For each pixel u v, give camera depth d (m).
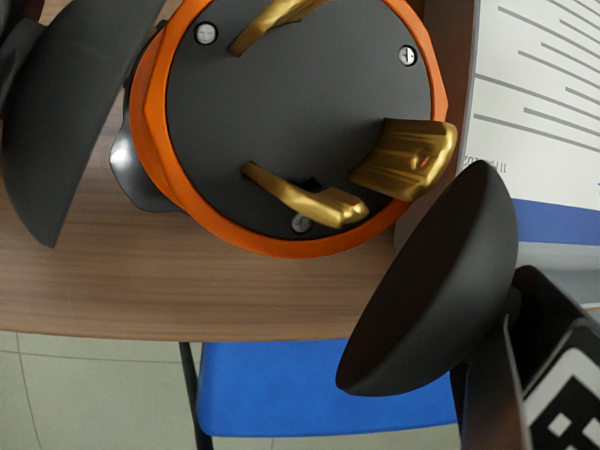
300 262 0.151
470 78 0.110
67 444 0.913
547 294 0.055
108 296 0.136
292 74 0.068
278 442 1.064
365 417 0.552
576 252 0.187
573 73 0.162
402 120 0.068
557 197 0.172
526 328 0.057
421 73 0.073
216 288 0.146
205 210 0.068
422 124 0.062
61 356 0.871
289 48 0.067
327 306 0.158
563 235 0.177
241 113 0.067
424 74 0.074
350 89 0.071
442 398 0.583
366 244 0.157
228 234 0.070
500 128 0.156
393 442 1.171
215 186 0.068
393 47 0.071
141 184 0.119
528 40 0.152
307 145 0.071
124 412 0.936
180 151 0.066
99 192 0.129
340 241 0.075
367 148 0.074
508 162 0.160
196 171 0.067
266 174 0.057
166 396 0.955
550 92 0.160
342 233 0.076
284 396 0.511
